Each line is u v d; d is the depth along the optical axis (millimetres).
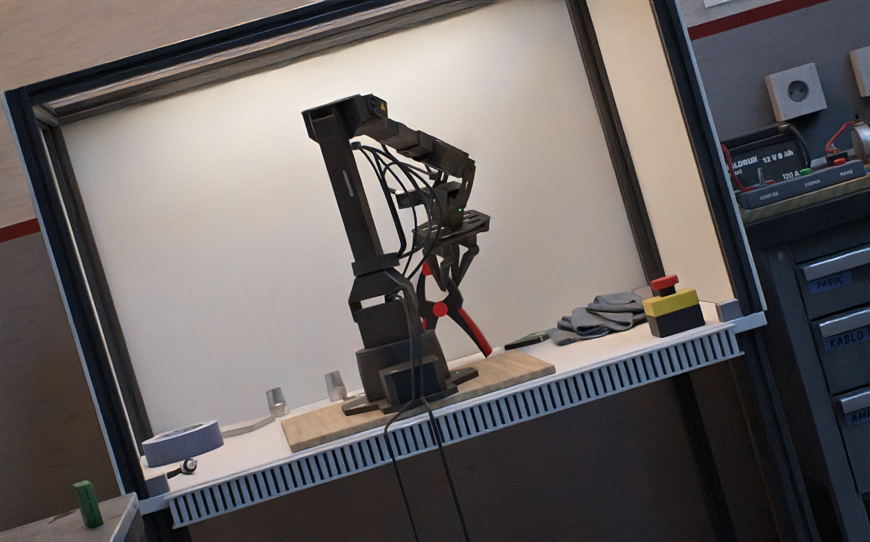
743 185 3763
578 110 3893
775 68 4118
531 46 3882
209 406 3834
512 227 3884
